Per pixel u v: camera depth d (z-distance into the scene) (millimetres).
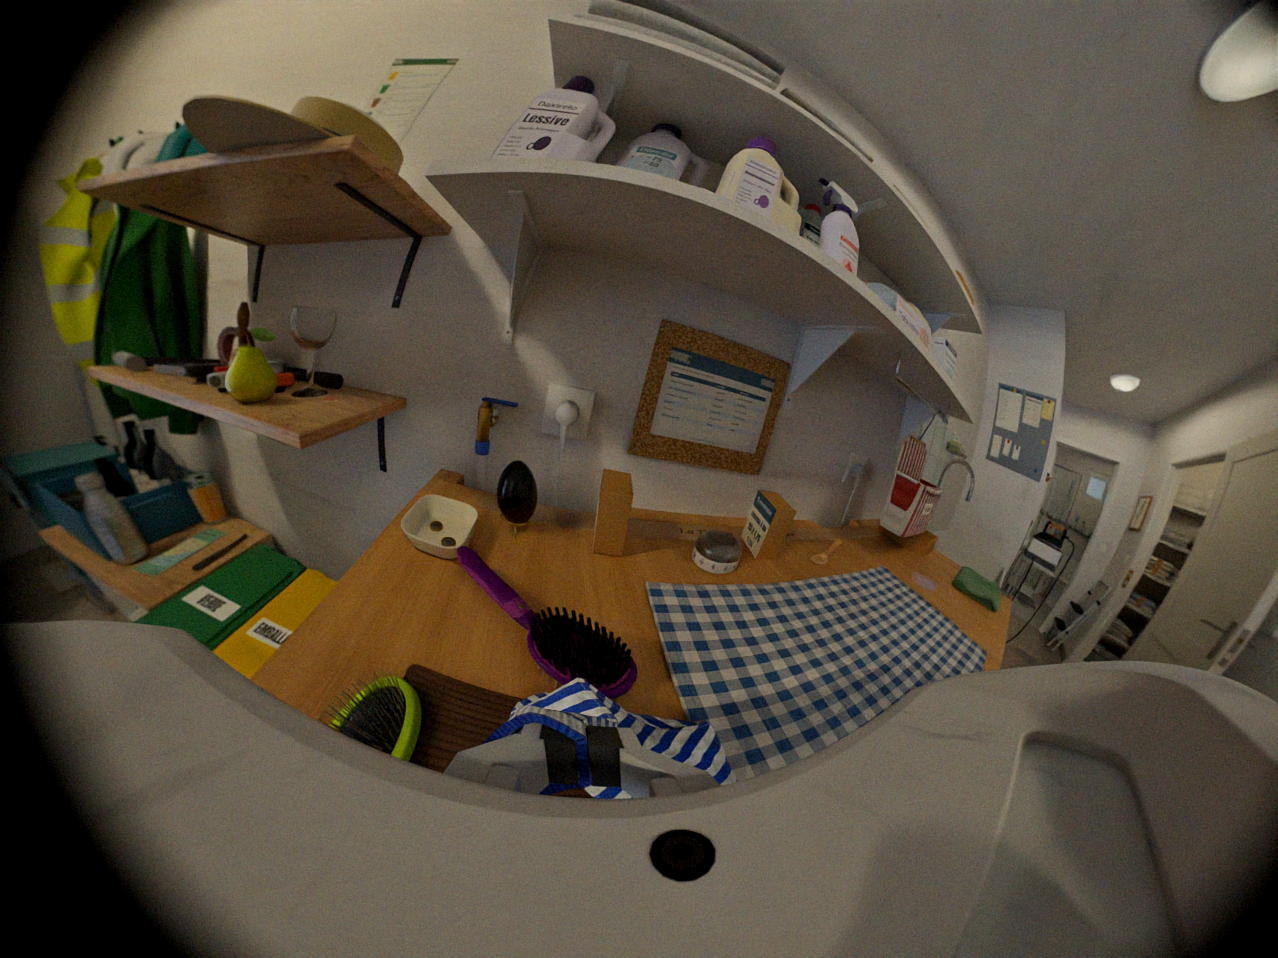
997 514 1014
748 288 439
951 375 552
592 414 476
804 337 560
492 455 427
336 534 249
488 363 385
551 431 448
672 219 253
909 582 439
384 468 317
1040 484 712
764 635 282
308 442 84
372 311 224
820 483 695
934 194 597
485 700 96
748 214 225
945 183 485
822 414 638
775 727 146
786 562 477
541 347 414
